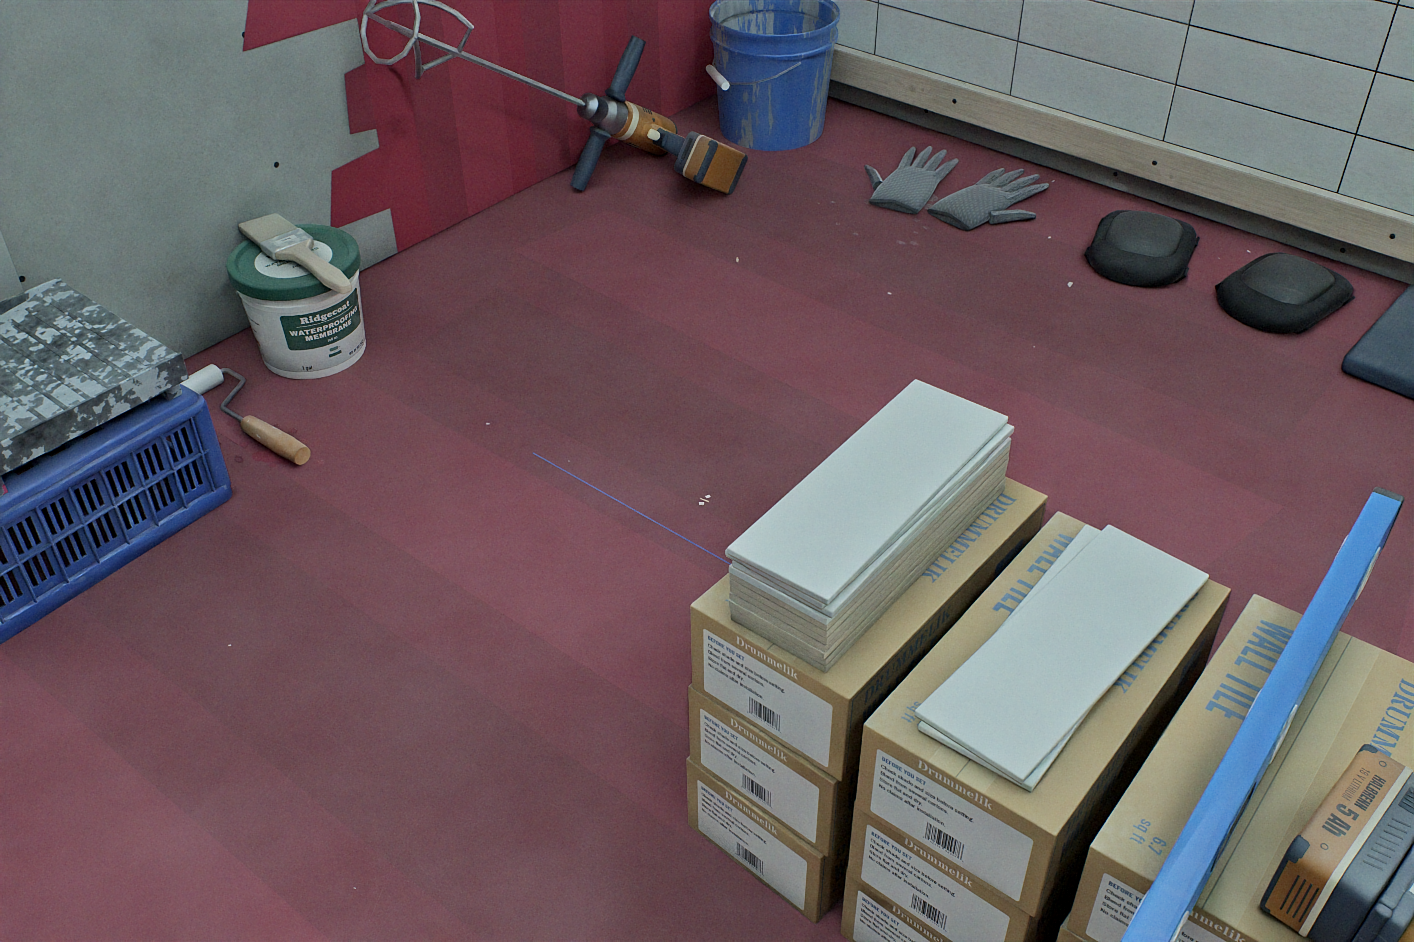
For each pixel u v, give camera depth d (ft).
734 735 4.012
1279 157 7.237
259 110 6.400
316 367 6.491
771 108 8.248
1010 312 6.982
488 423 6.252
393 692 4.971
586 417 6.287
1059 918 3.816
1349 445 6.105
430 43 6.614
